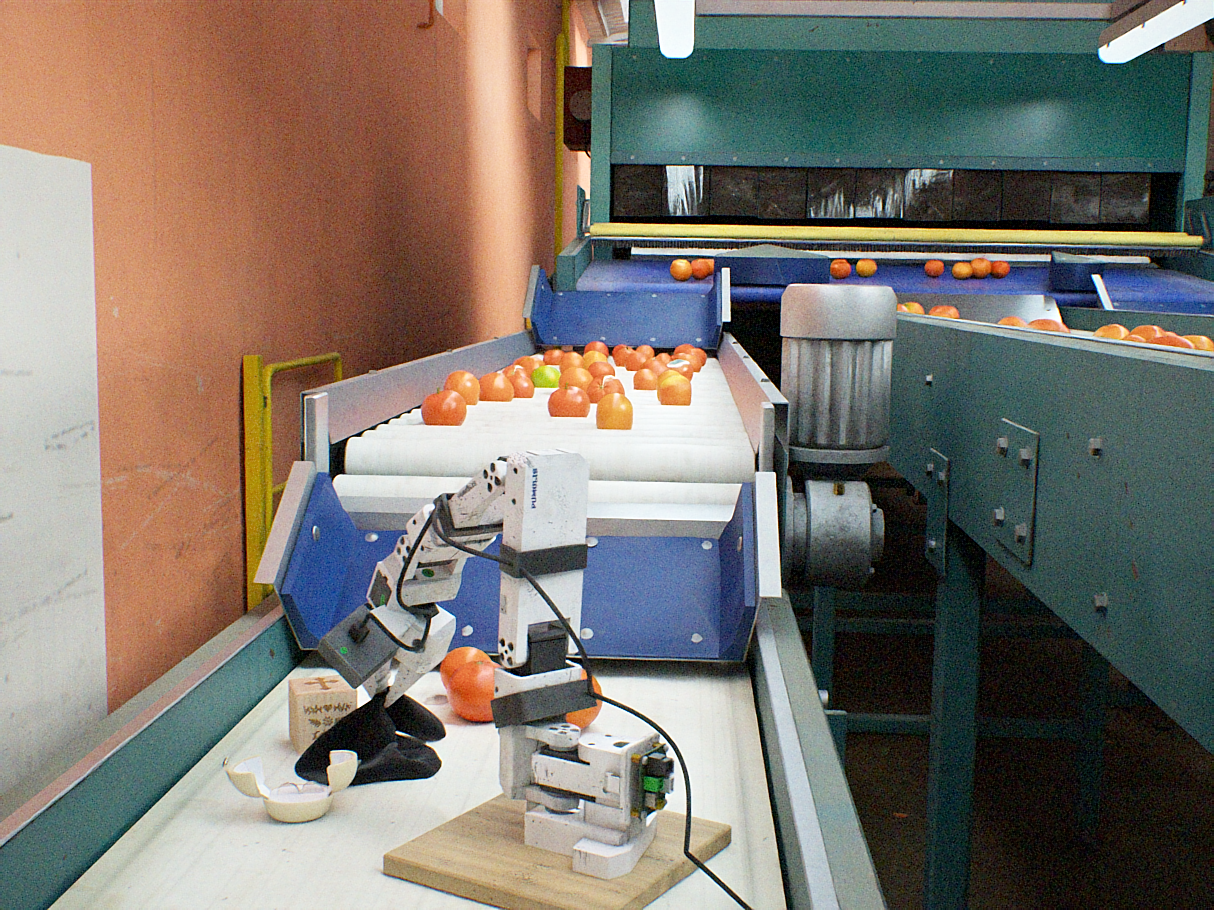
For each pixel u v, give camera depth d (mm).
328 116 5436
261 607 1395
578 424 1861
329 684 1167
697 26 4412
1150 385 953
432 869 896
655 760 890
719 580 1443
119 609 3525
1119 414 1020
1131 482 989
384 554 1476
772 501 1409
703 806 1048
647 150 4415
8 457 2928
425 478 1585
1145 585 954
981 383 1499
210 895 882
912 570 6783
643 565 1459
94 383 3345
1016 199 6553
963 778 1747
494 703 948
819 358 1609
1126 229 4952
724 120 4393
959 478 1607
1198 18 3331
